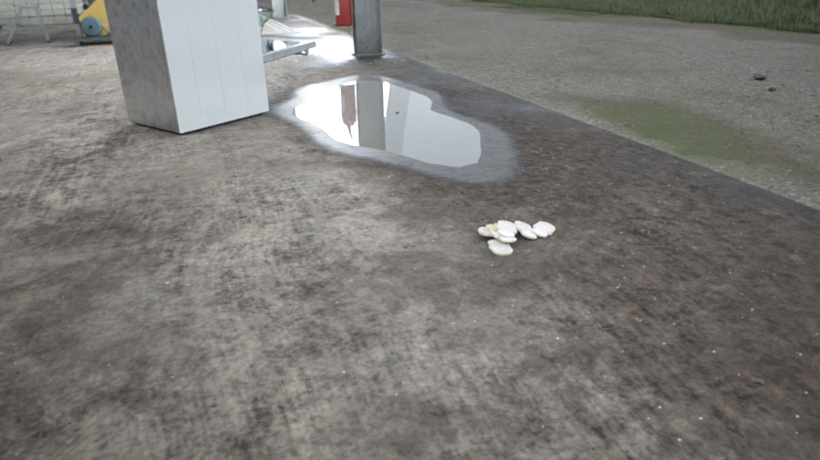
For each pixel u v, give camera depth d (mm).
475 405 1121
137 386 1182
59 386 1183
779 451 998
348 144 2813
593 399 1131
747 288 1511
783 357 1241
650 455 997
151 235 1867
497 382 1182
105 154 2720
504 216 1974
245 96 3279
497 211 2015
